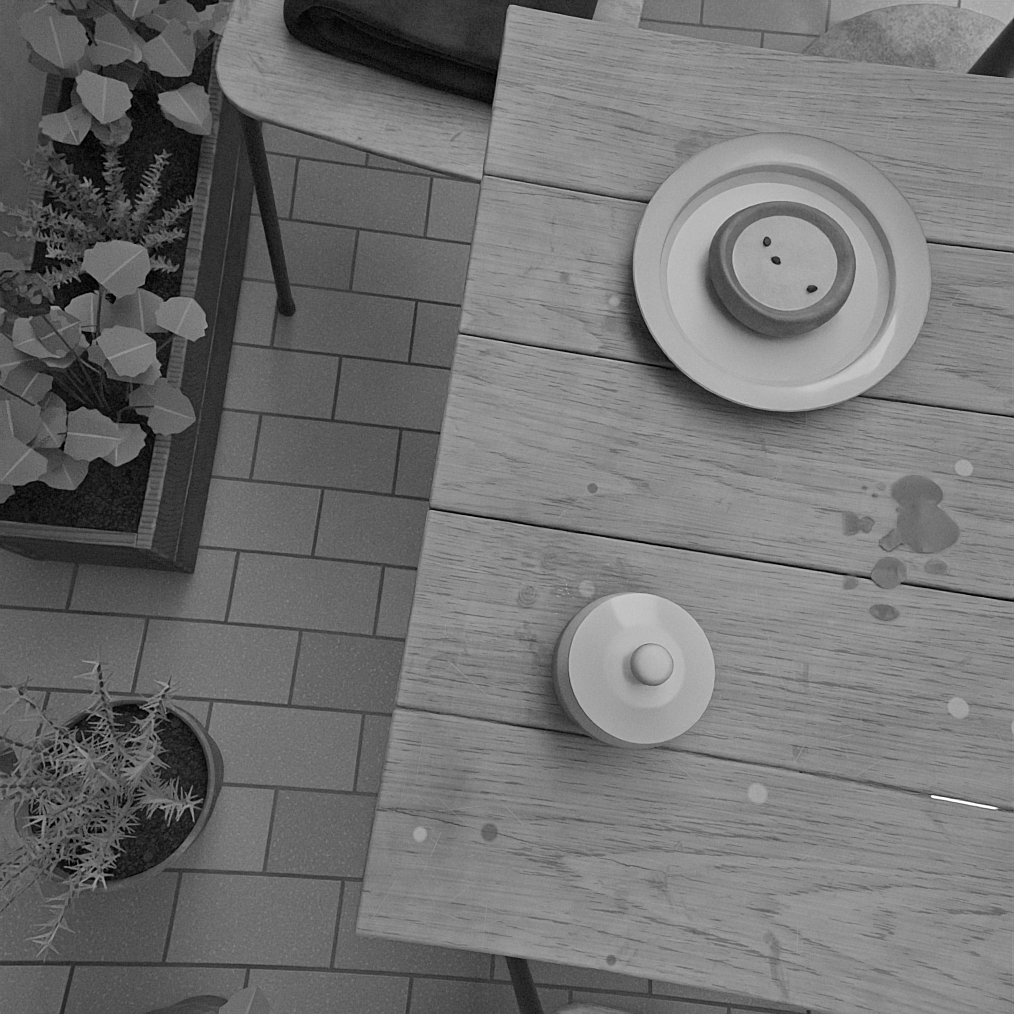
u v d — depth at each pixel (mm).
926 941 525
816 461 581
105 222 1104
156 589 1248
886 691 553
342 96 912
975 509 582
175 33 1070
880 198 603
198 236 1137
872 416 590
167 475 1081
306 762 1215
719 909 519
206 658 1234
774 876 525
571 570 554
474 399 572
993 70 1230
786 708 546
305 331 1344
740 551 565
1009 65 1215
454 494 558
